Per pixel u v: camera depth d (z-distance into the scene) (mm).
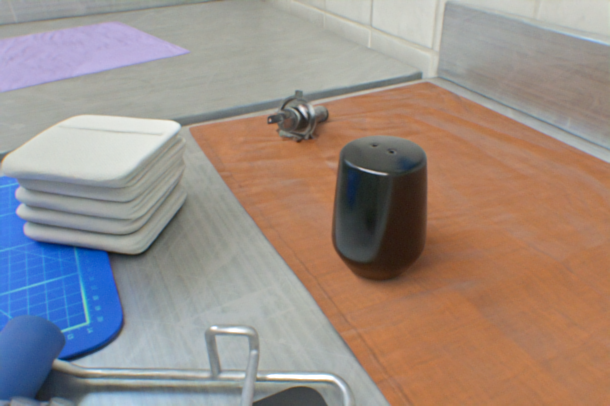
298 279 319
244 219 378
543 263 320
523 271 314
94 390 251
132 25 930
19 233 364
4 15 954
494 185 410
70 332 281
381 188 267
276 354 268
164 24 931
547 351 264
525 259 326
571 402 238
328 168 439
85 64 724
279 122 469
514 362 258
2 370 222
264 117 541
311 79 647
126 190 317
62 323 287
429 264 326
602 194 394
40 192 333
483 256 332
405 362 260
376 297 301
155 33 874
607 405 236
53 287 313
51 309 297
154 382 255
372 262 290
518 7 533
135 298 307
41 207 339
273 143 479
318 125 516
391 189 268
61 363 249
